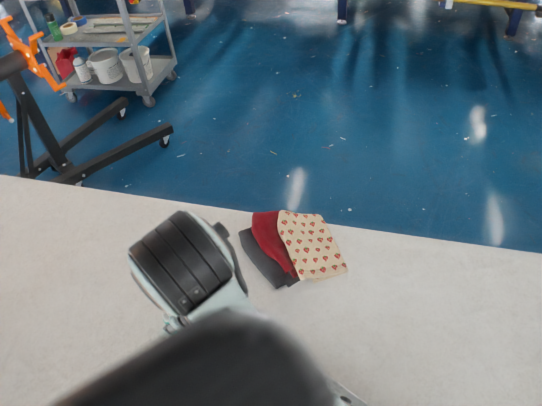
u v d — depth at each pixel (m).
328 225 1.040
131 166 2.465
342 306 0.884
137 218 1.095
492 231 1.962
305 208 2.146
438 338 0.814
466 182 2.206
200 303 0.299
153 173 2.407
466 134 2.493
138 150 2.568
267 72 3.132
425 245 0.979
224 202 2.209
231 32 3.700
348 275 0.935
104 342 0.849
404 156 2.379
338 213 2.109
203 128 2.679
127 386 0.074
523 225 1.973
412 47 3.323
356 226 2.043
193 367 0.077
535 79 2.920
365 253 0.974
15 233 1.084
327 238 0.998
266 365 0.080
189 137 2.622
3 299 0.934
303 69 3.134
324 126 2.615
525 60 3.128
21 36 4.158
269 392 0.078
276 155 2.447
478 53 3.224
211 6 4.217
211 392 0.076
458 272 0.918
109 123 2.805
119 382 0.074
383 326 0.843
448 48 3.296
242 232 1.016
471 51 3.250
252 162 2.417
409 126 2.573
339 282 0.925
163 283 0.270
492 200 2.103
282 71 3.129
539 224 1.970
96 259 1.007
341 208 2.131
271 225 1.016
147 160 2.493
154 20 2.735
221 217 1.080
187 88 3.047
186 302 0.282
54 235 1.071
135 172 2.424
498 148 2.387
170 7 4.299
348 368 0.787
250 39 3.566
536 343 0.785
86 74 2.850
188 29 3.826
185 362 0.077
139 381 0.074
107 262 0.999
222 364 0.078
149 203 1.131
